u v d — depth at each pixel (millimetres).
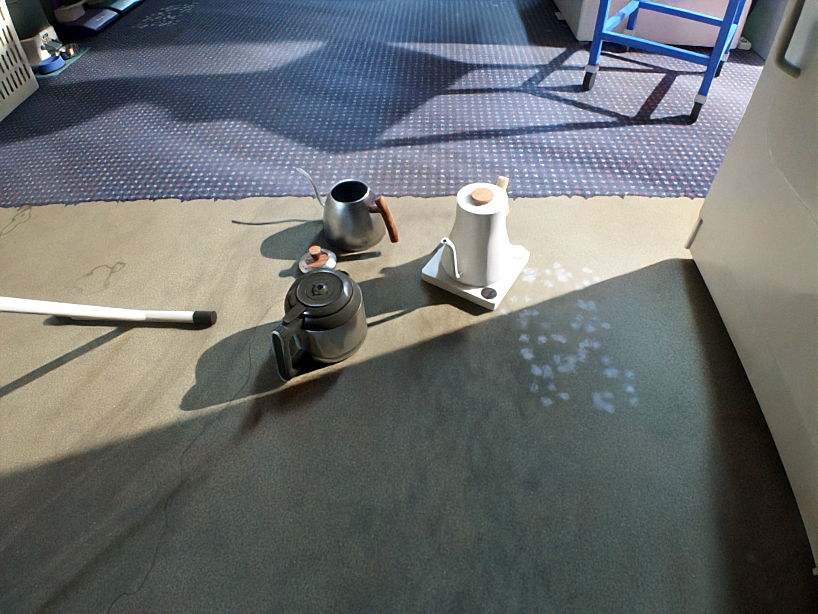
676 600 595
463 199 892
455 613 608
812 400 614
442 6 2255
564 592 617
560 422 790
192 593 633
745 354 802
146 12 2573
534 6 2218
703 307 937
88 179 1370
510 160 1312
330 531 690
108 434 807
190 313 959
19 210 1296
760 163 740
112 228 1205
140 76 1890
